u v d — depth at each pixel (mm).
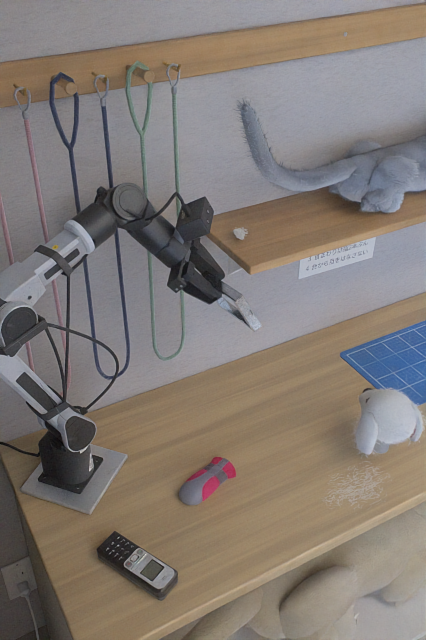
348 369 1533
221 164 1271
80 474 1243
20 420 1350
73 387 1373
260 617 1565
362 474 1285
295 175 1205
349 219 1303
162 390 1477
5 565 1543
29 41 997
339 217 1309
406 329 1650
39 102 1049
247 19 1147
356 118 1374
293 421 1399
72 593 1089
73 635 1035
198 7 1095
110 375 1405
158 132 1173
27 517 1208
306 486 1262
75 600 1079
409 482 1270
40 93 1025
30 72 1002
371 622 1734
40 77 1013
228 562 1133
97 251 1236
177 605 1072
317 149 1365
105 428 1385
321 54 1233
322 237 1246
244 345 1557
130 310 1343
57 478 1261
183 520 1201
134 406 1437
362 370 1527
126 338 1305
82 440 1187
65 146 1105
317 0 1194
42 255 1017
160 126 1169
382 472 1289
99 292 1284
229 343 1529
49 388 1112
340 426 1388
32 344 1271
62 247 1020
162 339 1424
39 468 1287
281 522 1197
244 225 1285
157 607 1069
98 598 1082
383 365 1541
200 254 1167
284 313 1568
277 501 1234
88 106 1089
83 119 1096
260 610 1562
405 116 1436
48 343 1287
